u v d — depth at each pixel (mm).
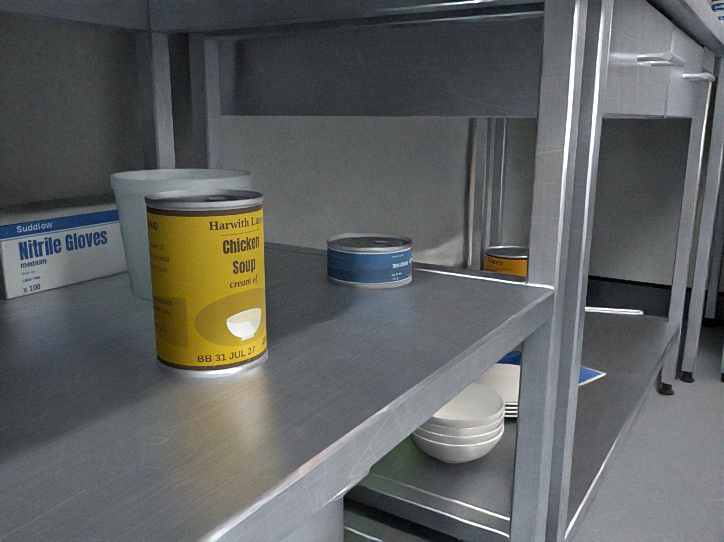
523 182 2380
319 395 387
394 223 1610
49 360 440
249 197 443
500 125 1965
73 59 842
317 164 1312
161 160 900
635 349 1496
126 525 263
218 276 399
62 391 390
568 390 747
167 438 334
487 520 858
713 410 1651
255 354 428
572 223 708
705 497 1271
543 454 678
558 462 771
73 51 840
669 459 1412
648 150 2373
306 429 345
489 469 982
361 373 421
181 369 413
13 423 350
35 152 815
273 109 930
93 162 885
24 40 785
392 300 589
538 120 613
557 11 586
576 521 871
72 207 684
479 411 1047
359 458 349
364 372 422
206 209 388
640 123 2370
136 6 835
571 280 721
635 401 1221
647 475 1348
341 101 868
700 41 1316
